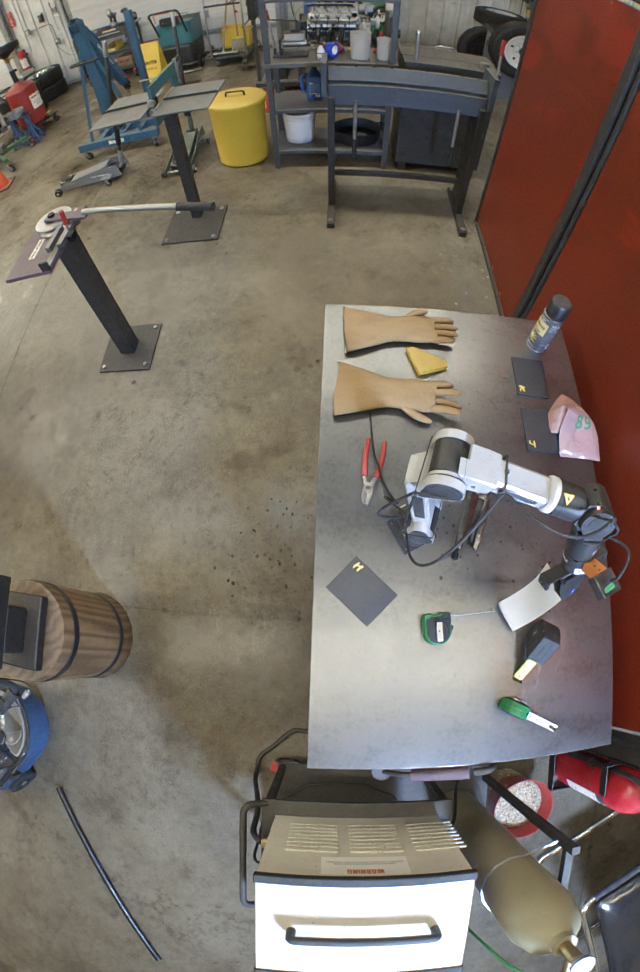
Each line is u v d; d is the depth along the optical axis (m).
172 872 1.424
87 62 2.025
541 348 1.161
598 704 0.872
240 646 1.765
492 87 1.634
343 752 0.866
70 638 1.300
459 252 2.466
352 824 1.001
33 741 1.422
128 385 2.180
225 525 1.931
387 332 1.168
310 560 1.877
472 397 1.133
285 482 1.990
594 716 0.863
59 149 3.256
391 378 1.125
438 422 1.110
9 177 3.164
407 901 0.676
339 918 0.666
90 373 2.217
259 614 1.807
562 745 0.846
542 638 0.845
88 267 1.632
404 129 2.425
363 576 0.984
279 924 0.661
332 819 1.045
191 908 1.362
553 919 0.549
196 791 1.561
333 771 1.446
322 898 0.685
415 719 0.886
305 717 1.669
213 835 1.495
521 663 0.916
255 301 2.337
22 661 1.196
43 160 3.203
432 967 0.605
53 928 1.250
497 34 2.543
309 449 2.039
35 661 1.199
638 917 0.856
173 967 1.227
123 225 2.648
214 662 1.744
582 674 0.899
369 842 0.885
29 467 2.044
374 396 1.101
